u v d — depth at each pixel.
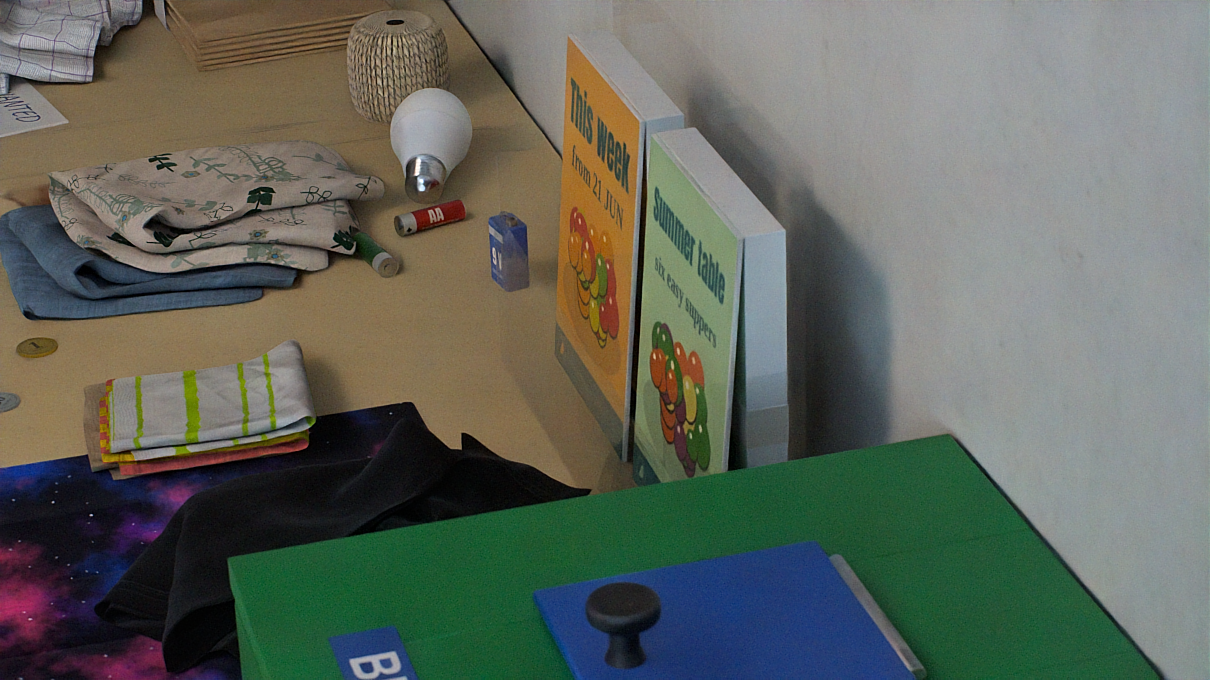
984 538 1.327
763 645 1.237
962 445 1.415
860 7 1.459
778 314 1.472
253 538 1.587
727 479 1.385
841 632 1.244
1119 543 1.248
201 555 1.559
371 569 1.321
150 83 2.276
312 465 1.669
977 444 1.395
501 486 1.642
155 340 1.859
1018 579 1.293
